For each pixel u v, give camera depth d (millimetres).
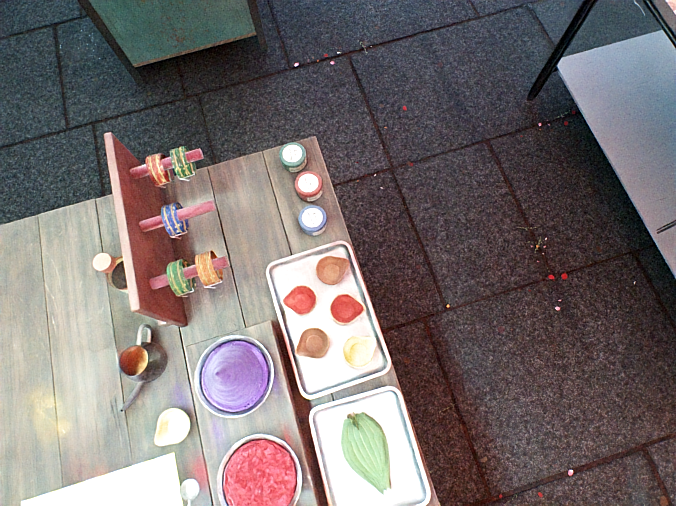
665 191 1584
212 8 1835
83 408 930
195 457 892
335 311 964
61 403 935
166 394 933
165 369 949
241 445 806
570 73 1758
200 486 875
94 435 912
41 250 1050
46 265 1034
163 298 878
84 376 951
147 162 906
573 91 1731
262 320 976
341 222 1043
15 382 952
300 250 1025
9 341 980
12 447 910
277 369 859
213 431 828
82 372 954
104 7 1692
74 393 940
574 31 1591
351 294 983
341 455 880
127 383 943
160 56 1982
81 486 879
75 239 1053
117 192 827
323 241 1030
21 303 1007
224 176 1092
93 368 955
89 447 905
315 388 922
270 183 1082
